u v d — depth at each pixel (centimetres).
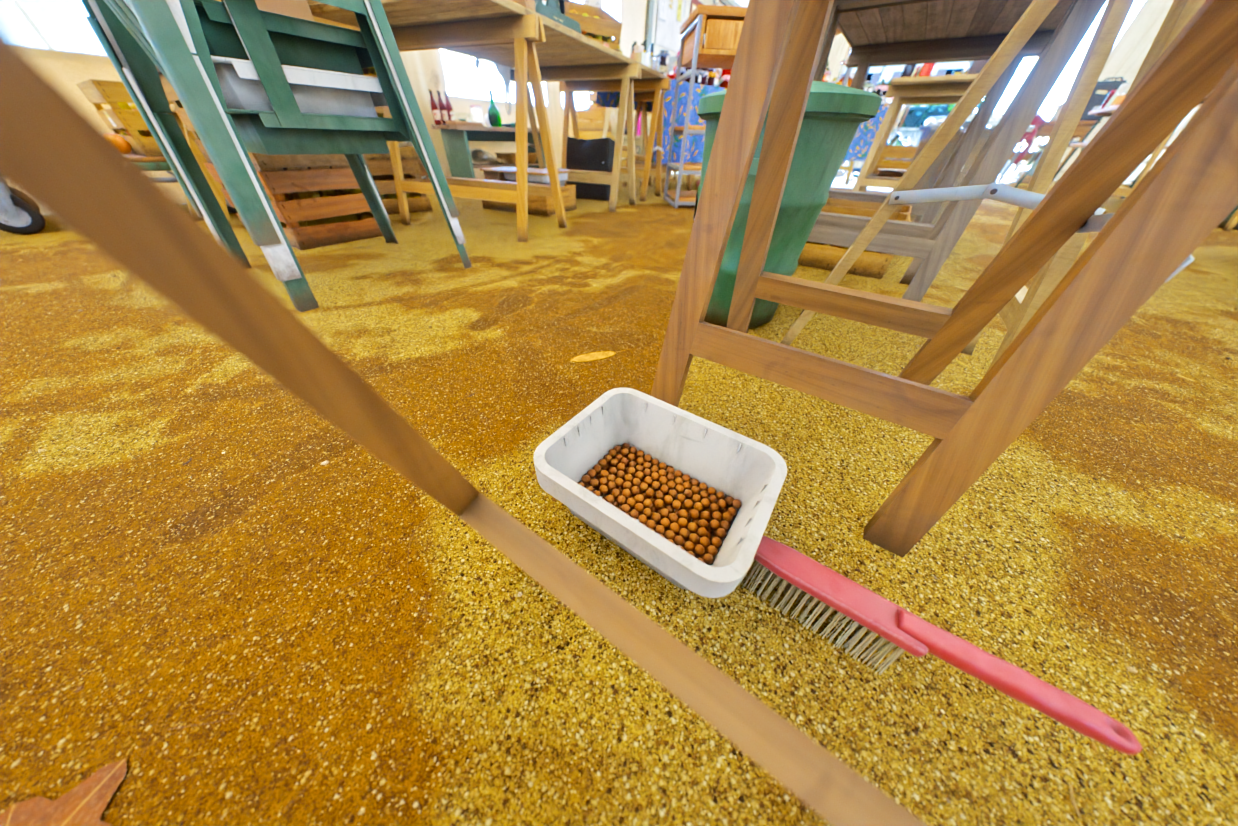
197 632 33.3
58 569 37.7
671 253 149.6
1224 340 92.6
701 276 43.6
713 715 14.8
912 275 120.7
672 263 137.4
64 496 45.0
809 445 56.2
